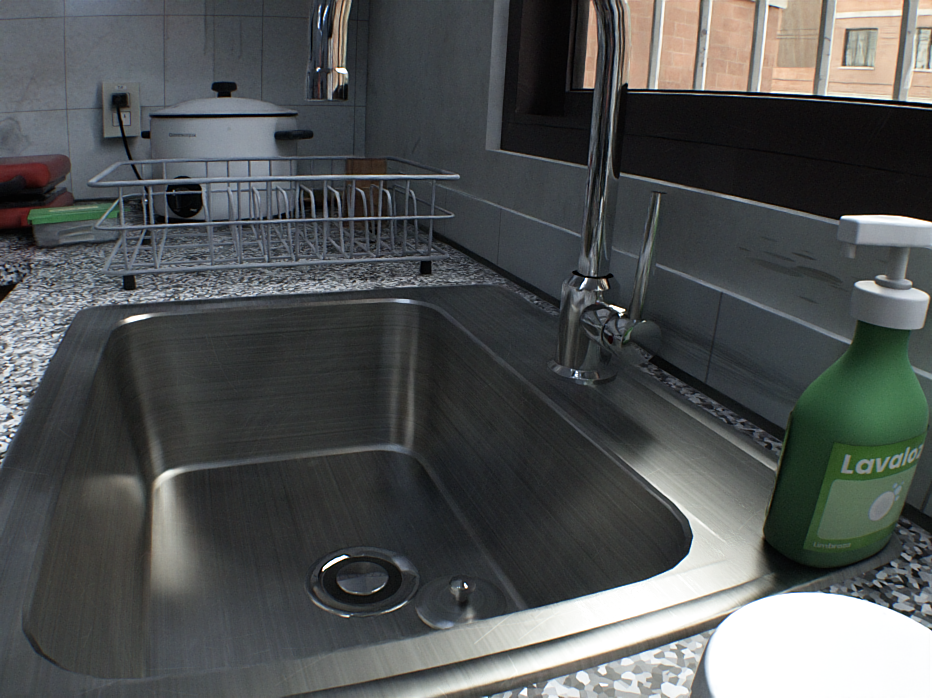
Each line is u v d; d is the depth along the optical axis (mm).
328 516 604
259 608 480
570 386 497
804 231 419
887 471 274
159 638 437
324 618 476
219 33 1303
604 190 465
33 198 977
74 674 211
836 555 286
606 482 404
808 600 144
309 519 597
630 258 594
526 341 588
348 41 1404
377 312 695
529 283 783
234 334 648
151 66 1278
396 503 632
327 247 935
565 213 708
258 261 839
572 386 497
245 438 681
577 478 435
